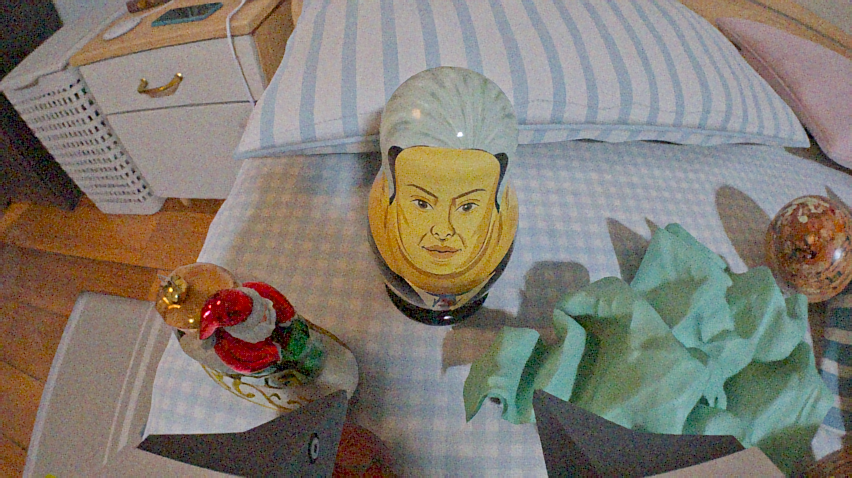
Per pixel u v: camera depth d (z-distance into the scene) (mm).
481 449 207
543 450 98
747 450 52
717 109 297
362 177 346
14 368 659
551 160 360
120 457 56
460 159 145
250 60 592
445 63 288
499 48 292
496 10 312
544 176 346
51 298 807
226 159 794
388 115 155
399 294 223
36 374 663
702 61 302
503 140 149
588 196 331
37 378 657
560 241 301
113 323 772
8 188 894
